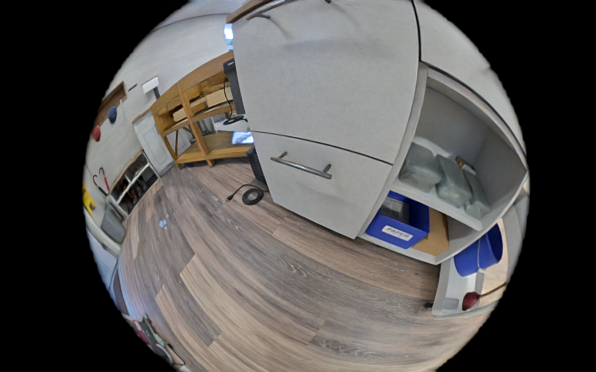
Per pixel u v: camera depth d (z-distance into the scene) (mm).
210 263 513
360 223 404
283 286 464
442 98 218
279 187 515
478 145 193
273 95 253
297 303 413
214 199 806
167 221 672
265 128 339
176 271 441
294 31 124
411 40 60
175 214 719
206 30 584
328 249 570
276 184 512
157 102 512
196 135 825
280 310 391
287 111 269
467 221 186
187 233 621
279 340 292
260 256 556
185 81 471
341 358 214
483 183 177
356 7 50
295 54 164
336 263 522
